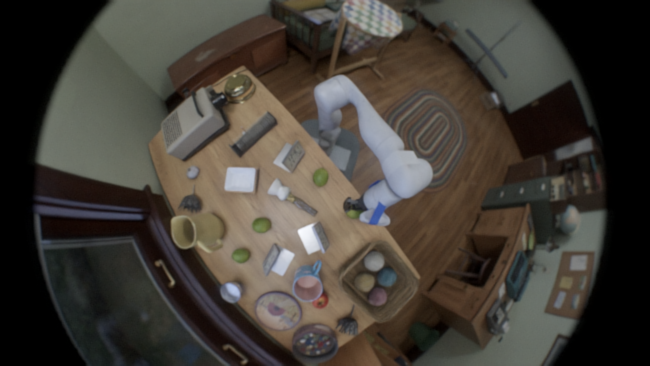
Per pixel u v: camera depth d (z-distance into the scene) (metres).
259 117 0.674
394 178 0.328
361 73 1.624
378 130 0.349
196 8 0.588
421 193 1.524
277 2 0.939
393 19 0.844
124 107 0.460
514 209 1.035
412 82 1.702
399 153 0.319
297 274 0.549
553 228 0.628
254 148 0.657
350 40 0.975
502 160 1.801
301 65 1.561
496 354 0.494
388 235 0.673
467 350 0.796
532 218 0.880
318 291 0.536
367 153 1.507
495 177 1.721
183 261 0.459
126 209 0.326
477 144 1.730
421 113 1.640
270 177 0.651
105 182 0.252
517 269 0.689
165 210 0.543
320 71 1.572
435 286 1.317
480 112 1.850
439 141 1.623
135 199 0.382
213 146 0.640
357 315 0.622
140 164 0.510
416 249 1.457
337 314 0.615
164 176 0.599
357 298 0.564
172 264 0.449
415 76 1.728
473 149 1.703
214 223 0.526
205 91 0.510
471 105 1.831
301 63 1.565
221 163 0.637
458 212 1.558
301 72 1.548
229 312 0.502
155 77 0.876
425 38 1.958
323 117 0.549
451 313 0.966
